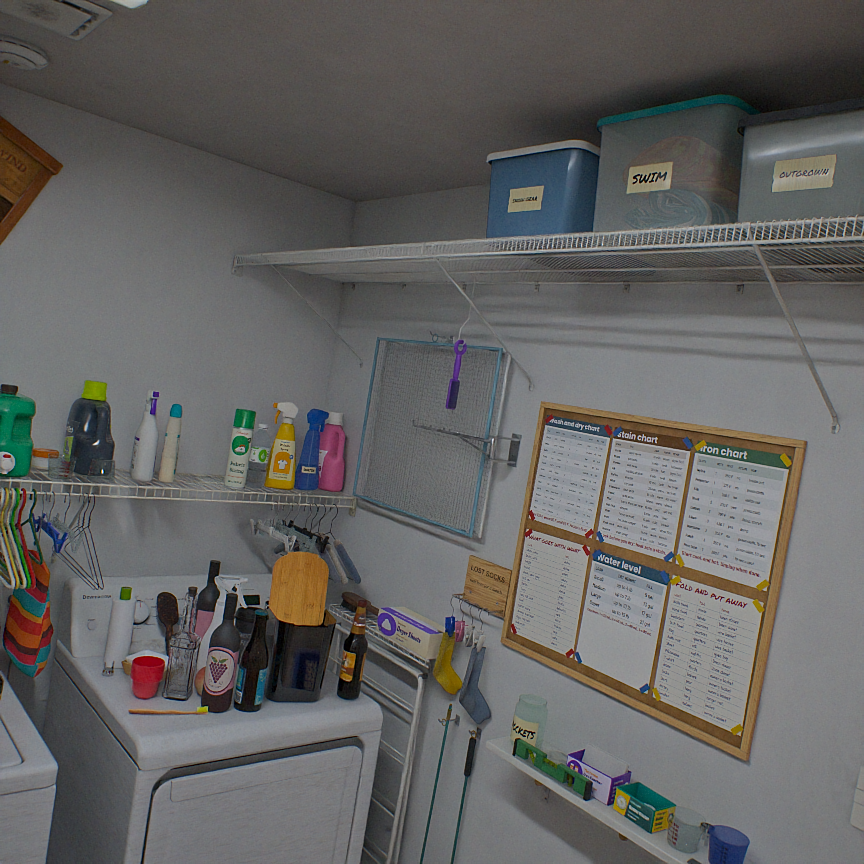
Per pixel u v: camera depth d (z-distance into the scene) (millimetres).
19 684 2452
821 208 1260
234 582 2228
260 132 2280
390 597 2594
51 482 2146
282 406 2643
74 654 2241
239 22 1563
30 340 2343
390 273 2506
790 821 1574
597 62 1483
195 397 2683
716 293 1811
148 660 2090
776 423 1676
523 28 1398
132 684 2036
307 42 1606
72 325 2410
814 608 1580
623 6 1269
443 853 2297
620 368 1992
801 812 1560
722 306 1796
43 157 2267
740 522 1704
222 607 2226
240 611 2379
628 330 1985
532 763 1894
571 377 2109
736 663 1680
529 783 2083
